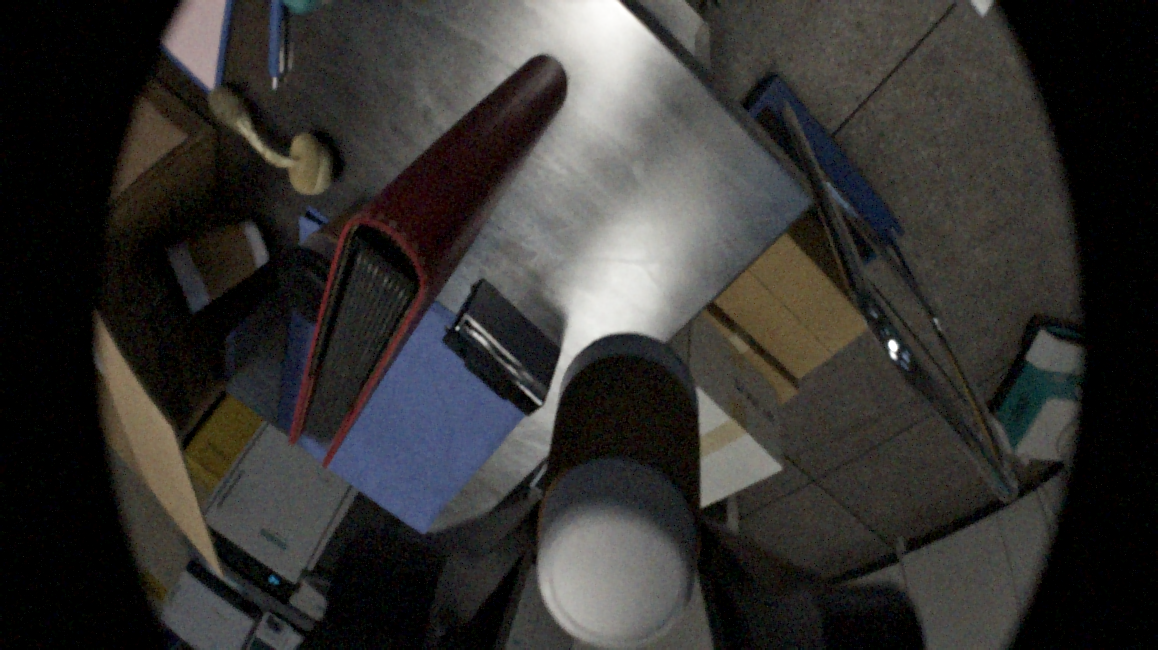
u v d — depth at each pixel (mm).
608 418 137
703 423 874
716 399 844
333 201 416
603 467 120
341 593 70
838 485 1834
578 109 317
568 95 313
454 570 78
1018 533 1456
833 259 971
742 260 356
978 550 1581
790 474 1860
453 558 77
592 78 303
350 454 677
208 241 404
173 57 351
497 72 314
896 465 1691
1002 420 1292
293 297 346
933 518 1825
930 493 1739
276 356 599
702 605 1644
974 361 1341
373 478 694
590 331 436
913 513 1834
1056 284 1113
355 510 1574
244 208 449
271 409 697
